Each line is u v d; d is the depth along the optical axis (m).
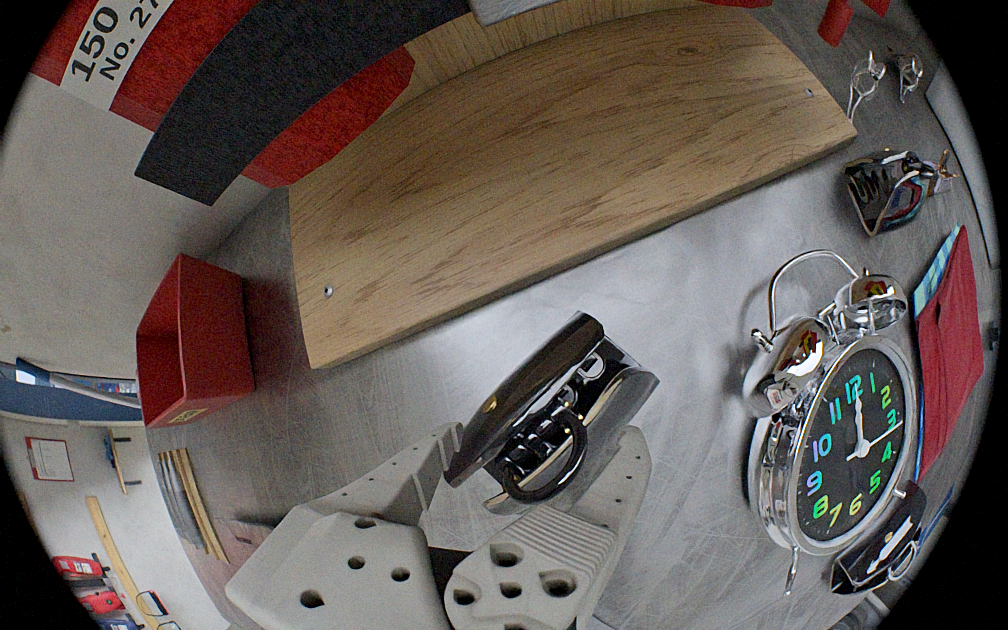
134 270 0.208
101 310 0.208
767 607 0.070
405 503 0.073
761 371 0.090
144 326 0.211
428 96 0.176
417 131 0.173
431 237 0.157
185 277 0.169
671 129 0.128
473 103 0.164
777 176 0.119
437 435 0.103
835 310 0.090
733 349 0.122
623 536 0.051
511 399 0.112
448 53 0.152
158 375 0.224
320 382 0.187
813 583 0.059
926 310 0.055
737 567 0.093
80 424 0.497
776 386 0.080
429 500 0.085
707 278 0.131
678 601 0.099
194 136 0.070
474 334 0.161
